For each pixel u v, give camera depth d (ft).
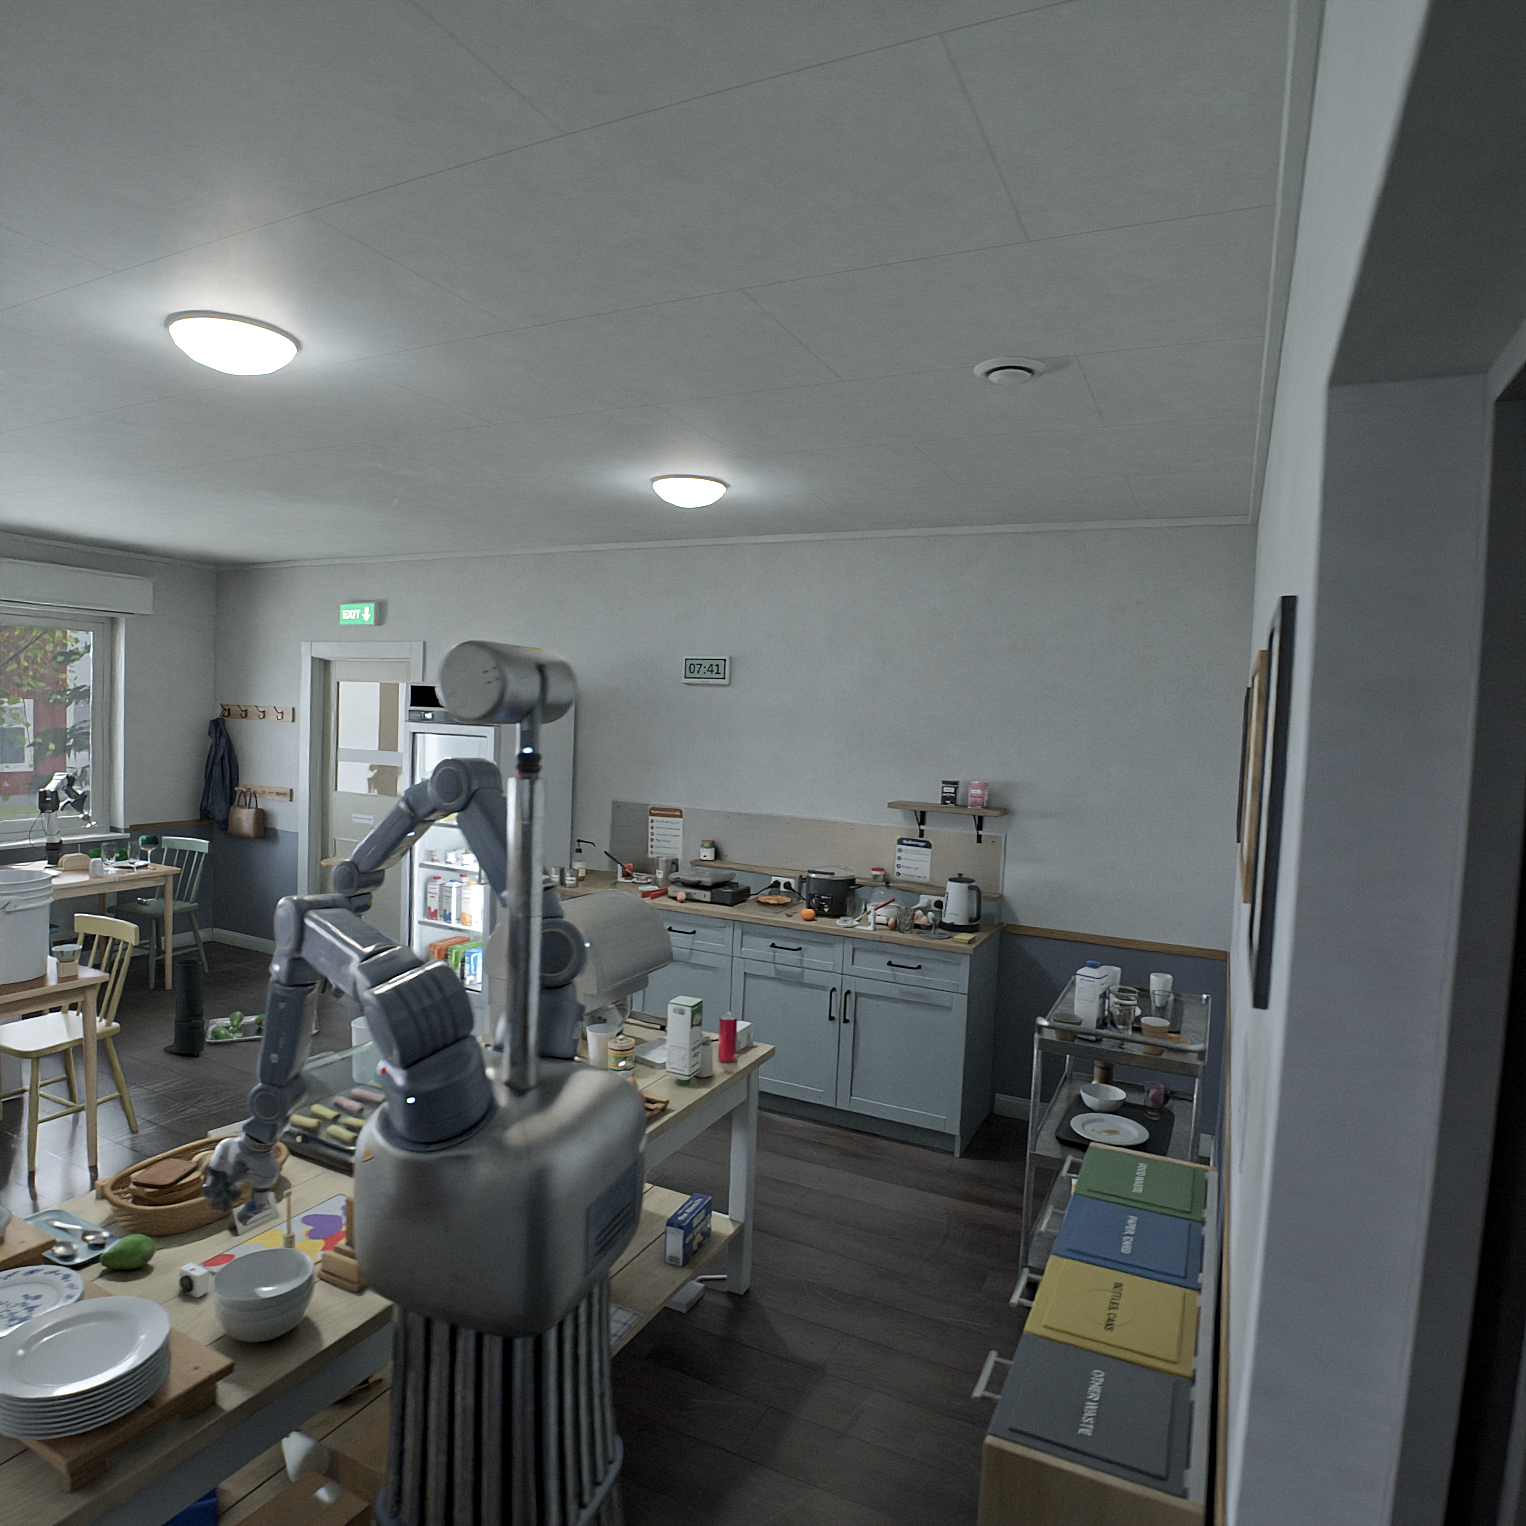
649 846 17.149
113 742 20.681
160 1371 4.144
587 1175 4.290
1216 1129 12.734
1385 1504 3.070
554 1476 4.373
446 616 19.107
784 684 15.922
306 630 20.910
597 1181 4.373
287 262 6.387
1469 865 2.878
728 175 5.181
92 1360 4.064
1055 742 14.047
